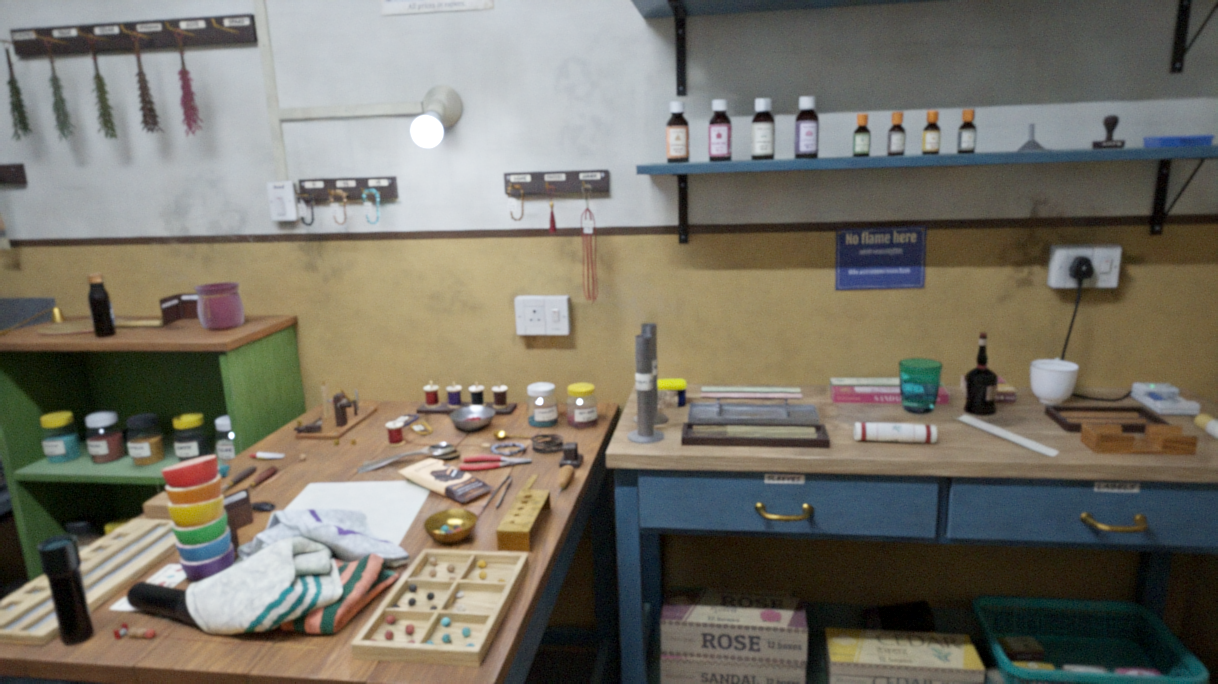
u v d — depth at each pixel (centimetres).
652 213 178.7
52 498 197.9
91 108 192.0
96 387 209.4
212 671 94.8
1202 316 167.3
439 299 190.9
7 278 206.6
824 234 174.4
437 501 139.4
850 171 170.5
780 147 171.4
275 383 189.3
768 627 156.2
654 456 144.4
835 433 151.3
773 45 166.7
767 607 162.5
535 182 179.0
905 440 144.1
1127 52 157.7
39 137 195.8
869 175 170.2
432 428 177.1
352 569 109.0
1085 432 140.9
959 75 163.0
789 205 174.0
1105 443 136.7
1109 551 182.1
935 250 171.9
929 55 162.9
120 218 197.9
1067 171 164.4
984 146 165.5
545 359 190.6
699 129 172.9
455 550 117.2
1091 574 184.0
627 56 171.5
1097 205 165.1
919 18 161.6
